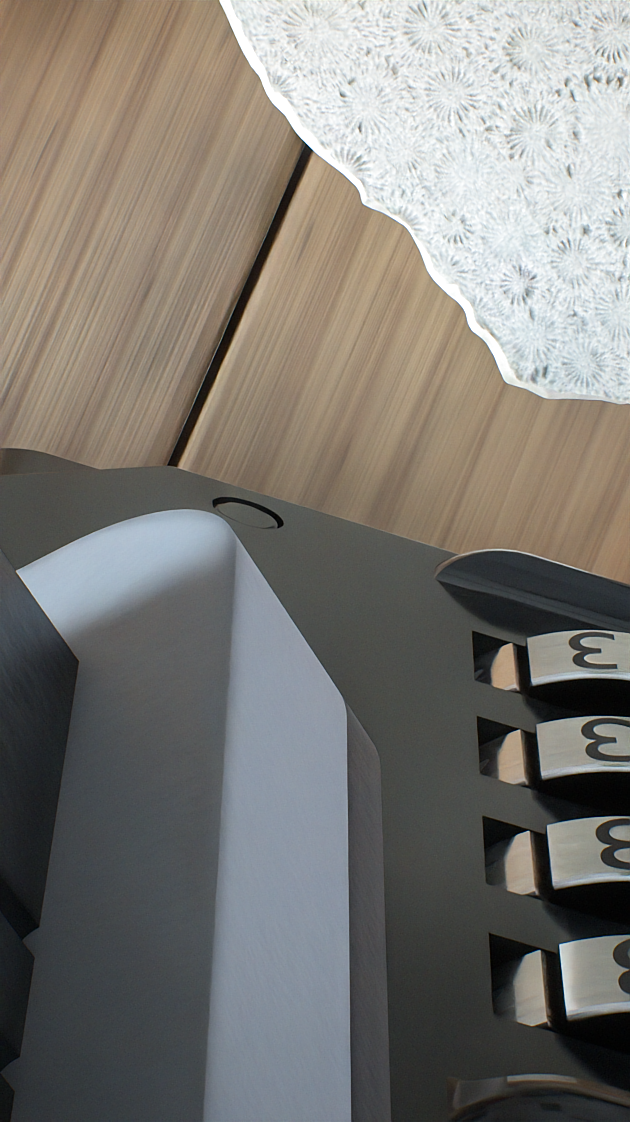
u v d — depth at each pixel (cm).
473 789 10.6
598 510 43.5
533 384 42.7
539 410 43.5
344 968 6.0
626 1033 9.1
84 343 42.7
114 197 42.8
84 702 6.5
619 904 9.9
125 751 6.2
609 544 43.5
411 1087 8.5
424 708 11.2
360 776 6.8
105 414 42.7
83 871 5.8
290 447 43.0
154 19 43.0
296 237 43.1
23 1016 5.5
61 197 42.7
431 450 43.3
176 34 43.0
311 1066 5.5
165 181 42.9
